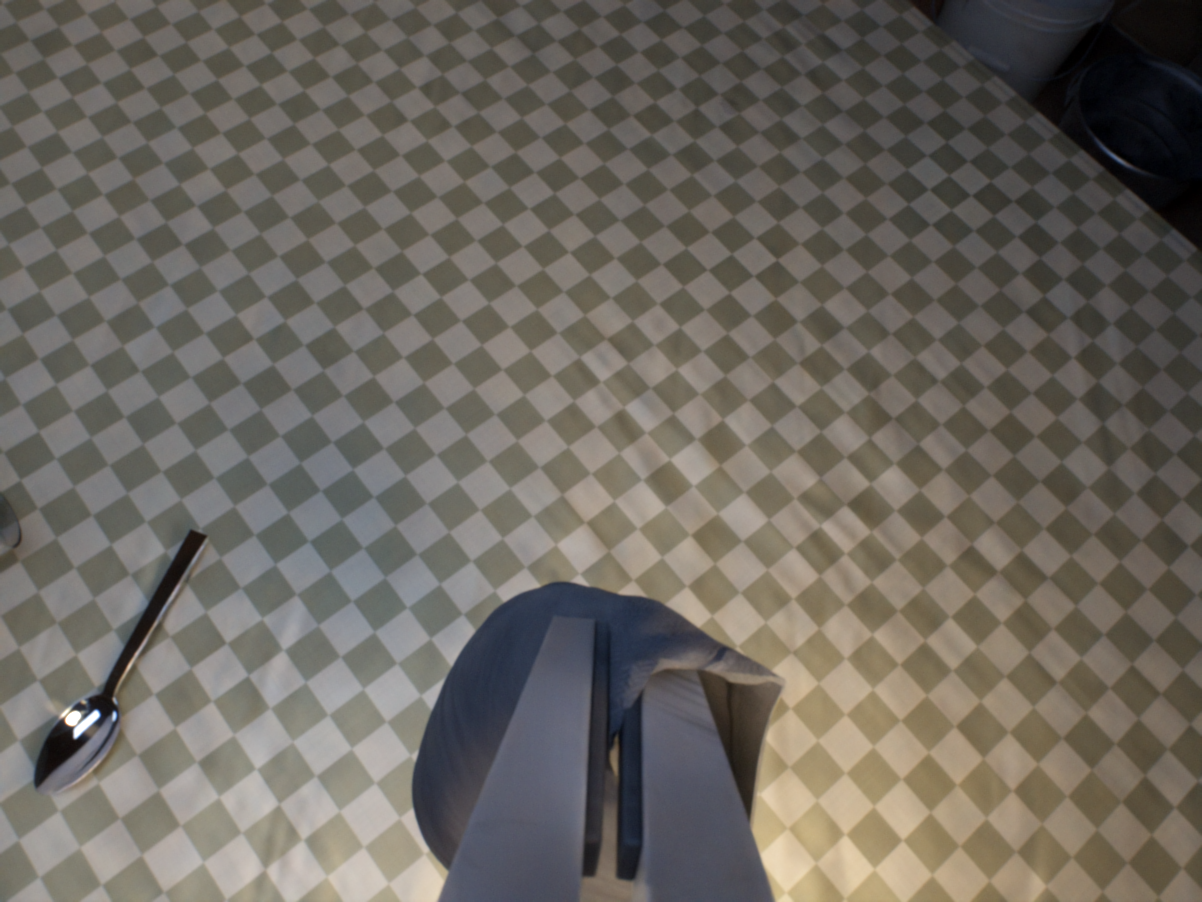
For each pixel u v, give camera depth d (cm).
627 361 68.0
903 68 81.5
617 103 77.4
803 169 76.2
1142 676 61.6
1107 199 77.4
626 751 9.6
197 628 58.3
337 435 64.0
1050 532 65.2
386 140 74.1
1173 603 63.8
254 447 63.2
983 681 60.7
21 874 52.2
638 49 80.0
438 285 69.3
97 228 69.0
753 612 61.4
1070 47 161.7
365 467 63.3
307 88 75.6
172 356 65.4
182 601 58.8
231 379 65.0
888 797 57.4
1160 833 57.7
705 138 76.7
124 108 73.5
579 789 8.9
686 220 73.3
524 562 61.5
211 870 53.0
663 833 8.6
